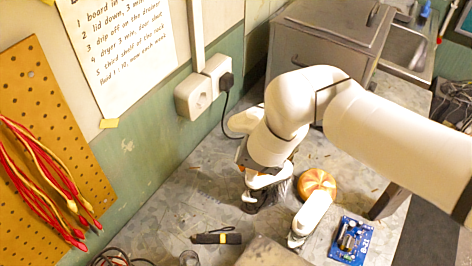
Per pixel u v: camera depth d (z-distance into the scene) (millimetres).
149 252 667
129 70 521
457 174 191
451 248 1459
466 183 184
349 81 341
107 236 666
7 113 334
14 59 316
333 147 885
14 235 407
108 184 575
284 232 708
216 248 680
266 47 1023
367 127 272
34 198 391
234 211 746
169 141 744
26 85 344
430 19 1484
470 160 188
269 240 629
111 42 458
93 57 439
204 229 711
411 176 227
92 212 524
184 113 702
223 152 869
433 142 218
